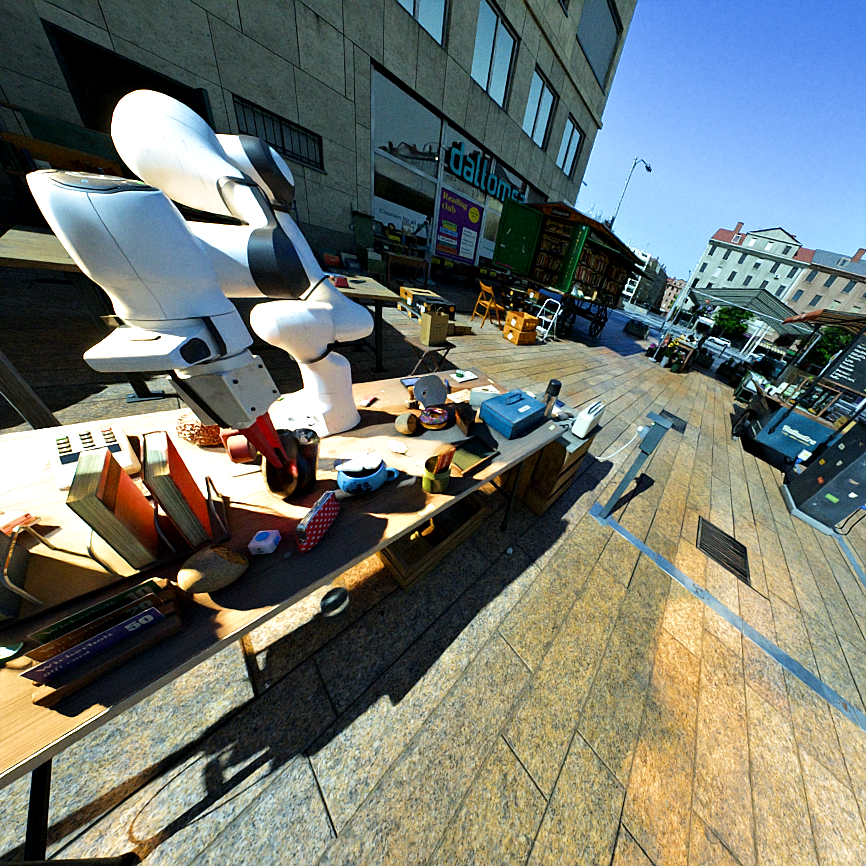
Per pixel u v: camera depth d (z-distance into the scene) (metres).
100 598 0.339
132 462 0.472
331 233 5.598
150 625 0.323
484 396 1.106
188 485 0.404
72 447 0.456
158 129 0.322
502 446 0.938
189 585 0.351
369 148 5.349
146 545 0.370
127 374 1.246
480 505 1.279
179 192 0.353
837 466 2.369
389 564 1.021
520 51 6.538
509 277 9.347
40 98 2.840
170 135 0.328
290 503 0.533
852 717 1.123
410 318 3.856
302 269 0.361
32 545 0.357
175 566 0.393
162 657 0.318
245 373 0.327
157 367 0.236
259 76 3.898
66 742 0.257
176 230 0.242
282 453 0.409
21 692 0.265
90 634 0.294
